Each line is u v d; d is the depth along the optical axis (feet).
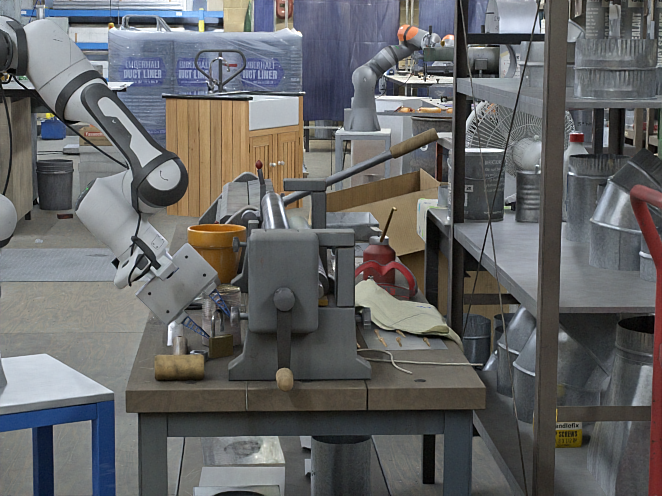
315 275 8.347
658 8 10.584
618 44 9.046
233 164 35.972
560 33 8.836
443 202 14.490
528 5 26.152
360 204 20.769
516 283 9.935
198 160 36.392
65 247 31.511
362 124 33.756
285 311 8.267
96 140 37.891
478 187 13.404
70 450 16.603
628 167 10.527
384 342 9.503
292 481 13.282
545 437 9.198
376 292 10.178
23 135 34.384
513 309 19.442
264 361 8.517
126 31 42.257
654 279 9.969
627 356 9.603
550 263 9.038
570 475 10.091
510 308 19.464
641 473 9.450
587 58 9.151
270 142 36.926
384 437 17.201
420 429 8.524
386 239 11.683
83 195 8.887
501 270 10.502
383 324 9.985
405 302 10.925
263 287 8.330
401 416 8.505
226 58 42.667
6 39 8.831
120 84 34.702
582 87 9.207
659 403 8.811
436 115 29.869
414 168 29.804
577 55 9.253
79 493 15.095
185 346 9.125
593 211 11.702
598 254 10.557
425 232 14.443
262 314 8.352
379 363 9.002
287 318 8.274
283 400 8.372
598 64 9.098
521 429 11.225
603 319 11.244
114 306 25.013
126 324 23.530
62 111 8.914
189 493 12.926
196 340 9.615
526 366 11.389
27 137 35.030
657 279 8.726
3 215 9.052
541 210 9.043
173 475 15.709
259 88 42.690
